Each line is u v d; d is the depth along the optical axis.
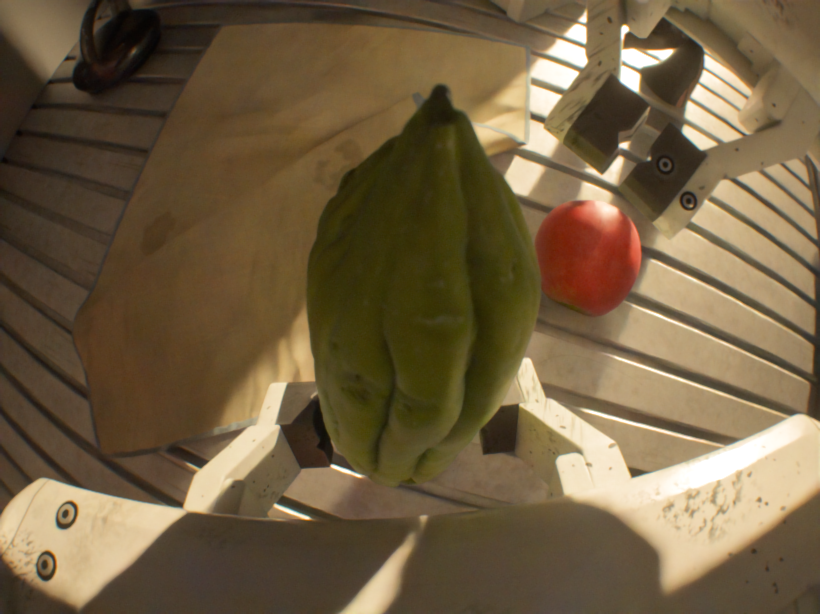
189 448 0.243
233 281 0.263
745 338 0.266
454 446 0.066
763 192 0.299
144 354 0.241
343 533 0.058
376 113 0.296
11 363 0.248
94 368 0.244
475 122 0.285
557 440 0.080
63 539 0.050
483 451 0.098
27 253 0.283
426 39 0.316
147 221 0.276
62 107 0.319
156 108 0.301
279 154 0.288
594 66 0.063
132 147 0.296
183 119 0.296
